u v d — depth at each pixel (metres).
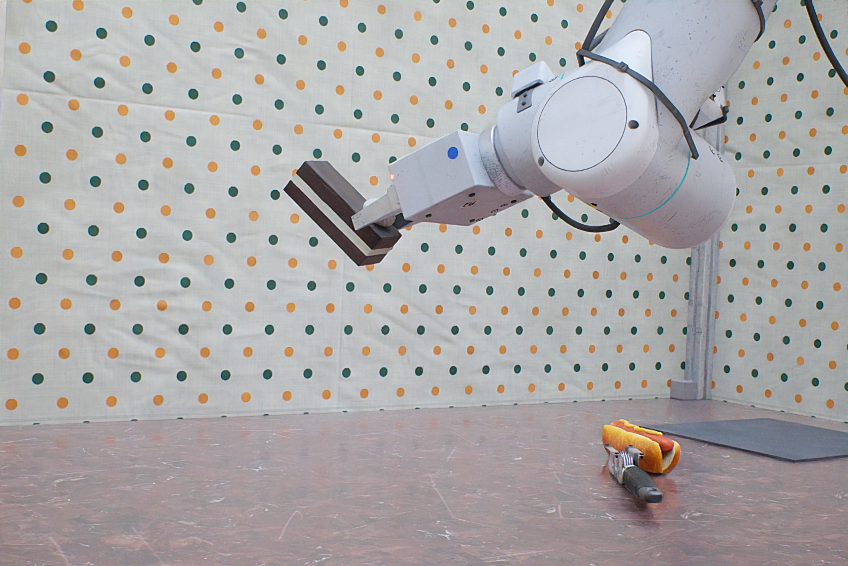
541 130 0.852
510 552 0.983
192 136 1.641
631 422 1.832
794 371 2.041
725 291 2.188
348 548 0.972
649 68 0.822
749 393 2.130
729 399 2.172
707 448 1.601
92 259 1.569
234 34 1.669
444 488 1.243
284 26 1.713
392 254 1.839
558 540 1.033
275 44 1.706
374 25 1.799
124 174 1.588
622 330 2.126
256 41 1.689
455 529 1.058
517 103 1.025
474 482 1.284
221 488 1.189
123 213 1.590
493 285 1.954
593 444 1.592
